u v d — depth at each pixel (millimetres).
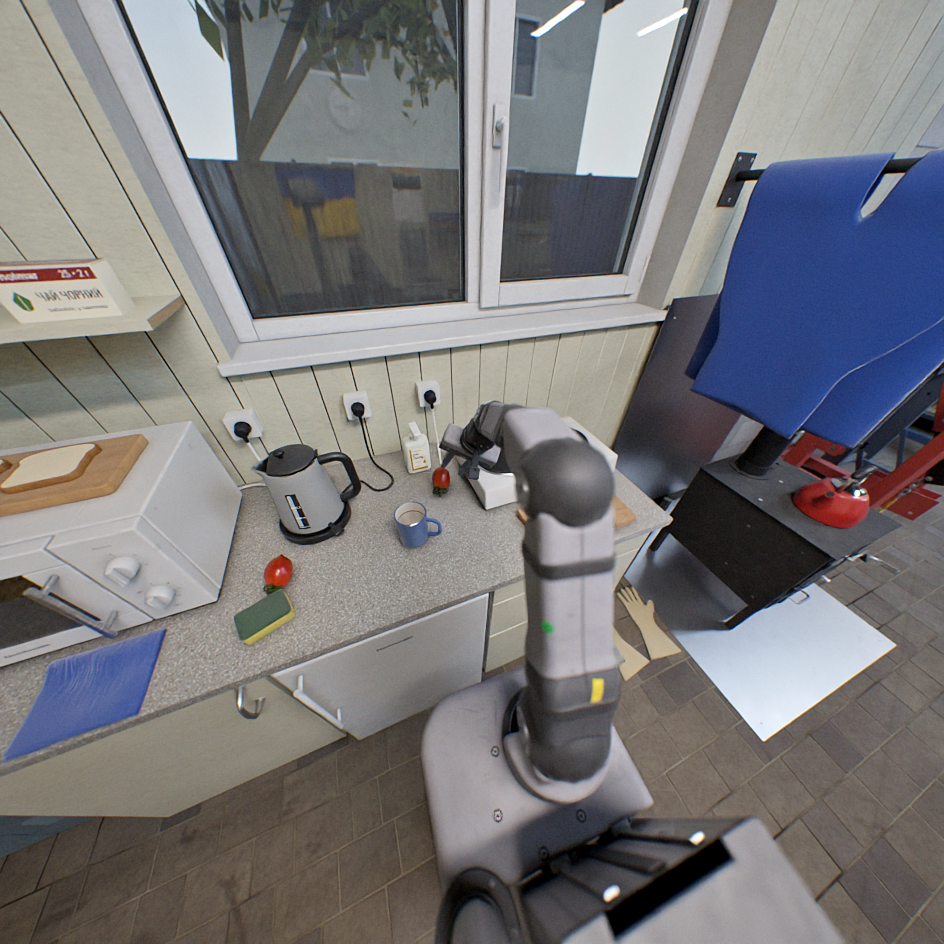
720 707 1260
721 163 900
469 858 358
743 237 932
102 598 560
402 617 659
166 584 592
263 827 1010
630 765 420
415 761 1132
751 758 1144
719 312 1088
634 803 391
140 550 529
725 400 1079
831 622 1520
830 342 815
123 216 565
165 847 977
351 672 756
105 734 523
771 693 1296
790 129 913
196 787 892
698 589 1646
